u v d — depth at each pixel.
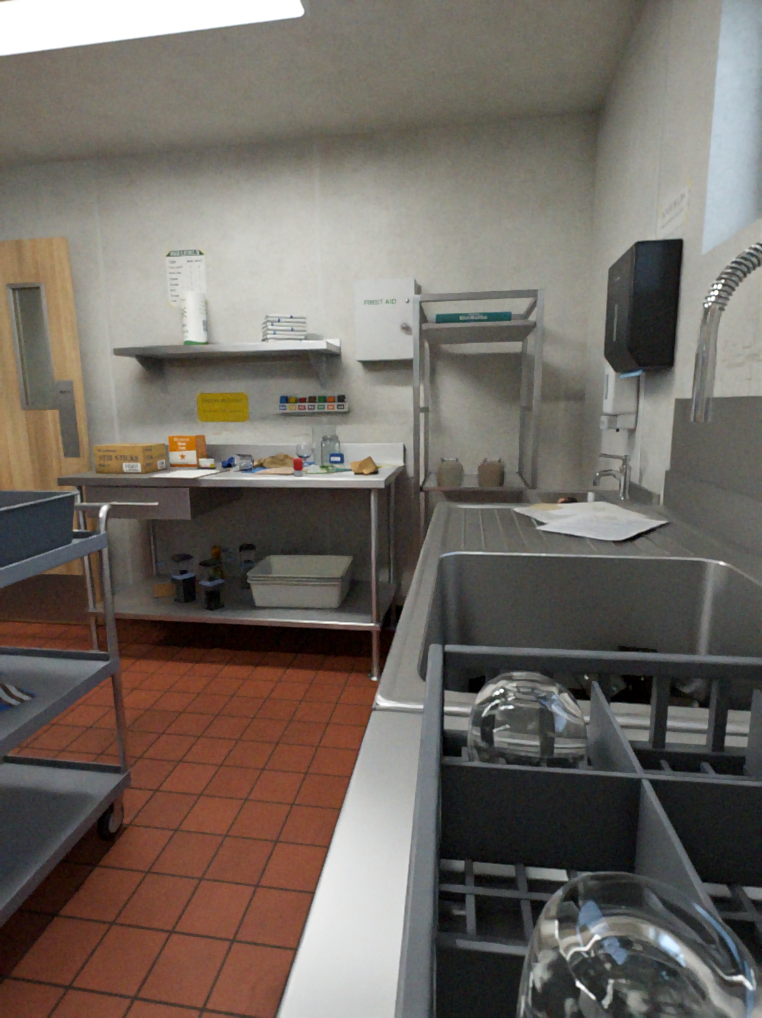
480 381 2.852
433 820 0.268
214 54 2.110
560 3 1.869
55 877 1.460
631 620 1.096
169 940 1.281
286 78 2.270
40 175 3.025
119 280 3.058
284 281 2.919
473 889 0.329
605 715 0.403
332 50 2.097
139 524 3.298
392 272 2.826
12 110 2.480
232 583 3.064
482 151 2.666
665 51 1.682
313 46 2.072
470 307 2.797
